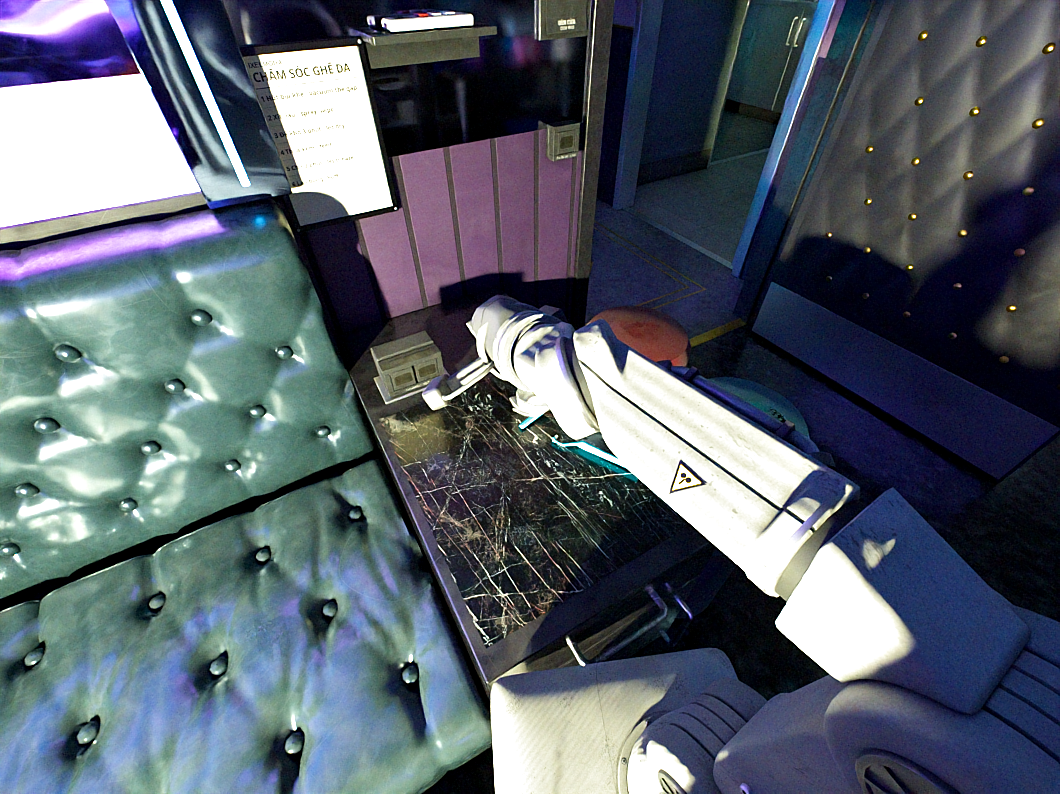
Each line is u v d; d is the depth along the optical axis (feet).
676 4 8.819
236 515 3.170
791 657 3.734
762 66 14.171
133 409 2.631
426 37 2.460
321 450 3.443
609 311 3.417
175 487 3.013
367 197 3.041
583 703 1.594
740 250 7.709
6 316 2.150
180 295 2.460
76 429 2.564
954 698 0.434
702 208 10.078
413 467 2.637
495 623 2.021
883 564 0.488
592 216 4.061
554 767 1.464
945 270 4.528
